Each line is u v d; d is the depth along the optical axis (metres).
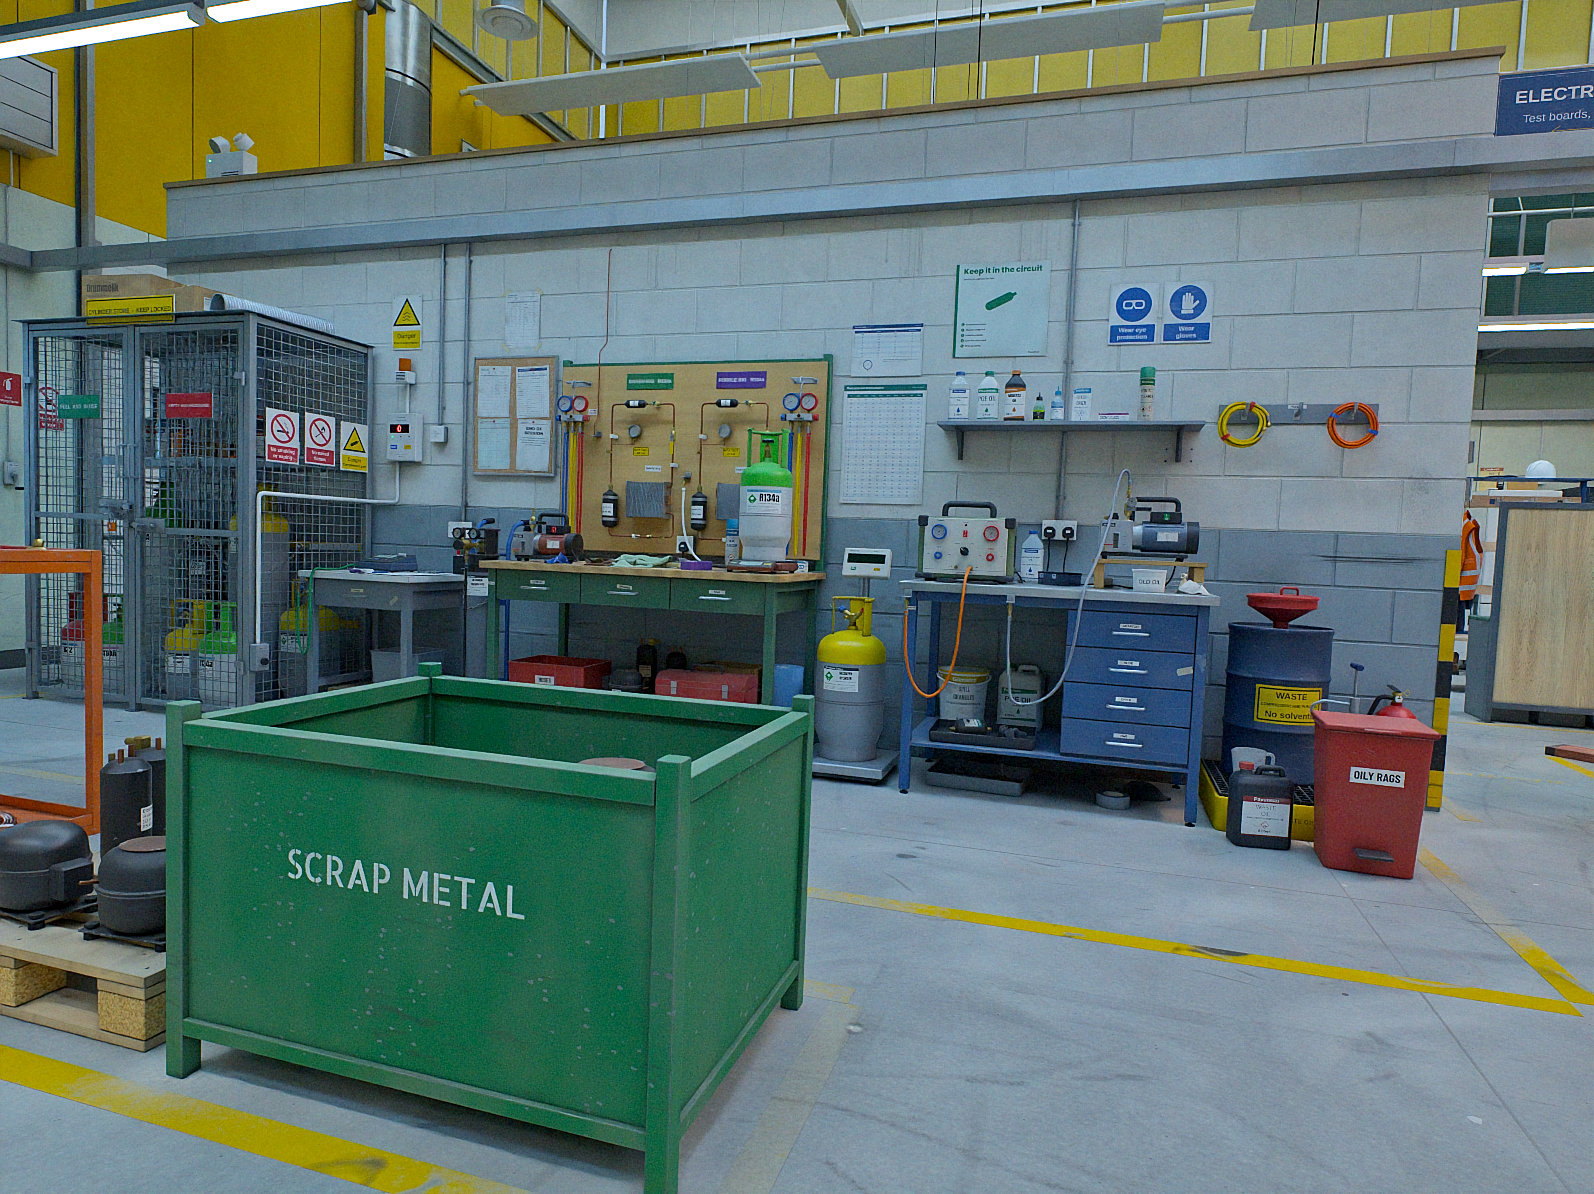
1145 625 3.508
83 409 4.869
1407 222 3.786
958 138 4.298
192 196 5.657
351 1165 1.457
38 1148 1.470
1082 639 3.578
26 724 4.451
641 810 1.380
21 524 6.060
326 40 8.166
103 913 1.852
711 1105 1.650
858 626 4.177
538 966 1.445
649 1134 1.387
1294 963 2.330
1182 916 2.612
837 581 4.564
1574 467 9.543
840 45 8.489
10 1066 1.684
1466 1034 2.008
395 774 1.509
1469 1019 2.076
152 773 2.407
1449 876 3.040
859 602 4.171
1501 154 3.598
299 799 1.570
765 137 4.571
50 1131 1.511
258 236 5.395
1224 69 10.354
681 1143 1.543
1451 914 2.707
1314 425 3.919
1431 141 3.750
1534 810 3.936
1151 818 3.588
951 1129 1.608
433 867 1.496
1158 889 2.818
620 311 4.845
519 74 10.849
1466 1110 1.725
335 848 1.553
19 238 5.958
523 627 5.103
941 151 4.324
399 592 4.659
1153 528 3.724
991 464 4.321
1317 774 3.200
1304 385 3.923
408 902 1.513
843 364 4.506
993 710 4.368
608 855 1.400
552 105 9.892
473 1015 1.485
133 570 4.805
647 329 4.805
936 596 3.736
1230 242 3.982
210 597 5.251
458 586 5.015
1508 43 9.568
